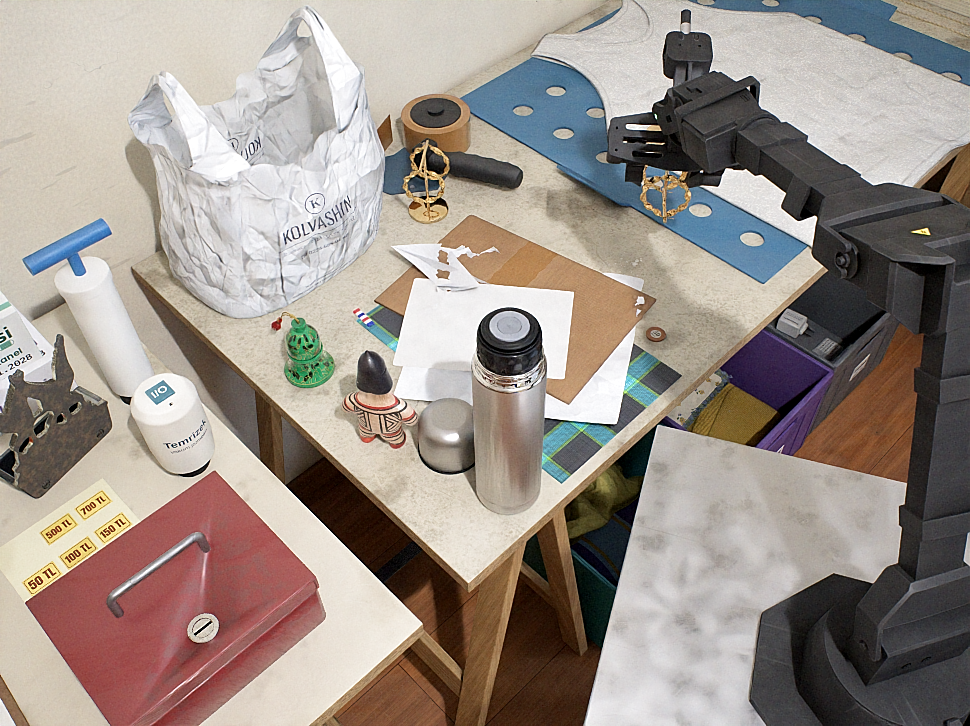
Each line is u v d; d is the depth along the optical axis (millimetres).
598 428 1050
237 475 1020
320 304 1191
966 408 610
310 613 873
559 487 1002
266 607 823
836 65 1515
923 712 718
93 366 1129
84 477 1022
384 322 1165
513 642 1678
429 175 1350
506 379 810
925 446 625
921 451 630
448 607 1726
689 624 856
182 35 1131
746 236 1261
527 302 1177
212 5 1138
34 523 985
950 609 694
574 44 1570
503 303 1176
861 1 1642
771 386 1907
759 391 1944
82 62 1059
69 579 845
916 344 2130
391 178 1355
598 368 1104
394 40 1384
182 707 800
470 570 938
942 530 650
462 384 1095
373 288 1208
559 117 1442
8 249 1121
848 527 919
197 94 1192
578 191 1331
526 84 1504
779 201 1292
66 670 878
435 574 1771
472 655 1327
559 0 1609
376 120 1449
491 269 1218
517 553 1128
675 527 923
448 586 1754
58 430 990
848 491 947
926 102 1441
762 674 814
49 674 876
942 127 1399
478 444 907
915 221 617
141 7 1074
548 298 1181
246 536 871
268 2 1192
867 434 1966
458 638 1685
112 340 997
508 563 1143
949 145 1337
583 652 1652
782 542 910
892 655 690
